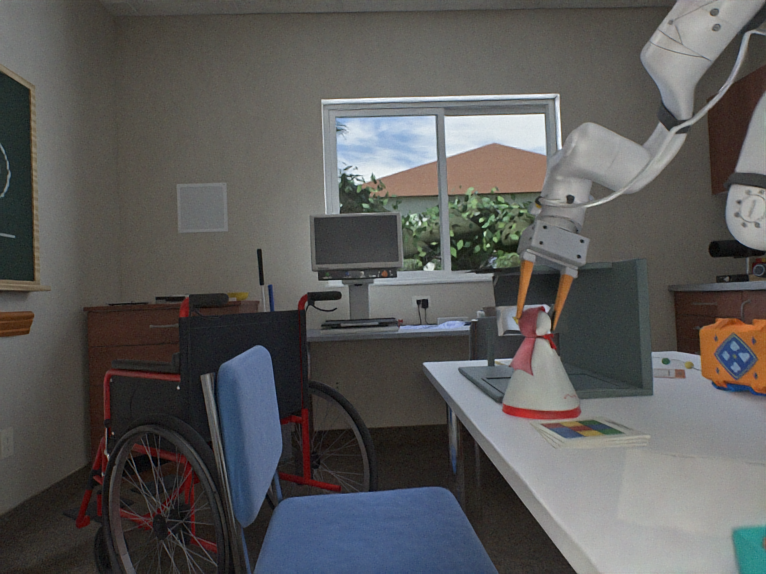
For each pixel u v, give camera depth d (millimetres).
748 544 299
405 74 3110
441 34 3125
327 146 3165
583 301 1060
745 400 784
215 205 3040
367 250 2638
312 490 2368
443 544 894
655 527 383
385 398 3056
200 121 3053
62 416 2386
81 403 2546
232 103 3063
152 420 1377
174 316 2572
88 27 2757
